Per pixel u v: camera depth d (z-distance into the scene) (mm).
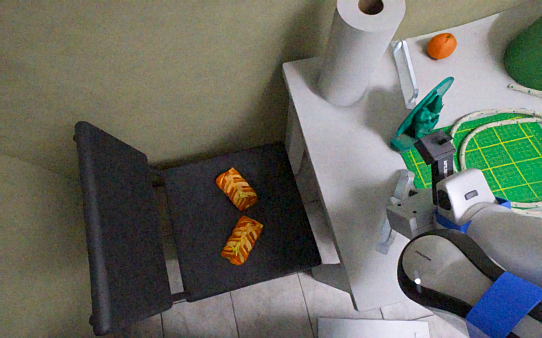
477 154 652
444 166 446
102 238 533
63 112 741
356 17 478
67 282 971
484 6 752
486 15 785
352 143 663
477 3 734
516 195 626
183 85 747
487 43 740
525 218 371
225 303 1251
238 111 927
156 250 695
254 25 617
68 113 748
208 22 583
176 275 1283
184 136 1001
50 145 868
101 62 617
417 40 745
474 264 299
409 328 1213
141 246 641
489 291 274
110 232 558
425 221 482
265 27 629
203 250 867
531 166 644
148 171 780
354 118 682
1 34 545
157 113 837
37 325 857
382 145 662
